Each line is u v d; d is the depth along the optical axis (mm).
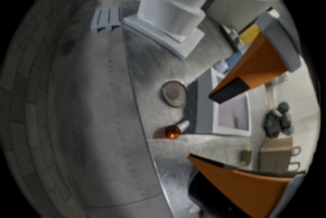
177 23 163
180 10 131
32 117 426
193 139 171
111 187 808
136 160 983
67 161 707
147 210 828
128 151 982
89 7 1214
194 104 188
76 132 837
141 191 897
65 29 954
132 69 164
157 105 164
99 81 1041
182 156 157
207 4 291
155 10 149
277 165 155
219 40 316
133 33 184
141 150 1027
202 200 99
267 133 345
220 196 79
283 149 147
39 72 547
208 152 176
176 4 126
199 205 101
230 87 50
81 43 1038
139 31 191
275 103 1327
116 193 801
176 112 172
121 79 1131
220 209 63
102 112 986
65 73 898
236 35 348
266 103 412
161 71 181
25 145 233
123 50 1224
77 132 842
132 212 764
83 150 820
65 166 676
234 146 206
